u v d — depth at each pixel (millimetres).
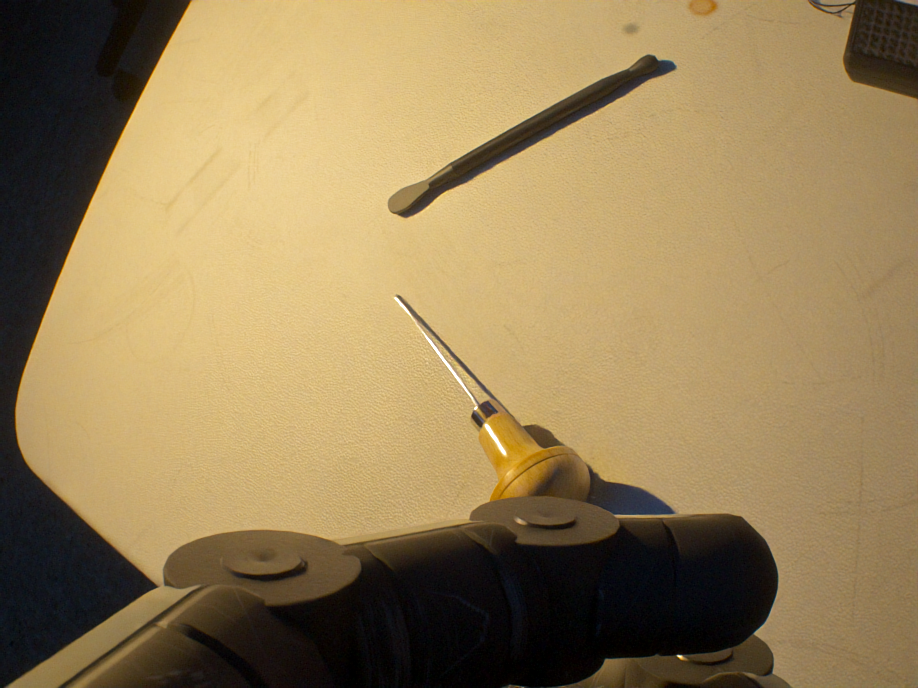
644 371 324
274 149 456
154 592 80
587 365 337
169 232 483
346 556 94
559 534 107
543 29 390
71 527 1389
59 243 1630
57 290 532
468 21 414
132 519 440
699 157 335
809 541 277
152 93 536
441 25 422
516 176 375
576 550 103
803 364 295
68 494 474
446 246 383
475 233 378
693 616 105
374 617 88
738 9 342
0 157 1909
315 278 416
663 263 332
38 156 1790
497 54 399
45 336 526
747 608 106
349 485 376
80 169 1666
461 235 381
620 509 315
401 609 91
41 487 1462
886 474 269
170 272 473
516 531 108
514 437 316
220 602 76
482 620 95
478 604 95
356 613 88
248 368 423
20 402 524
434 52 419
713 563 107
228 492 409
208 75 509
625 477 317
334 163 431
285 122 458
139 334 473
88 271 518
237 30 508
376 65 436
